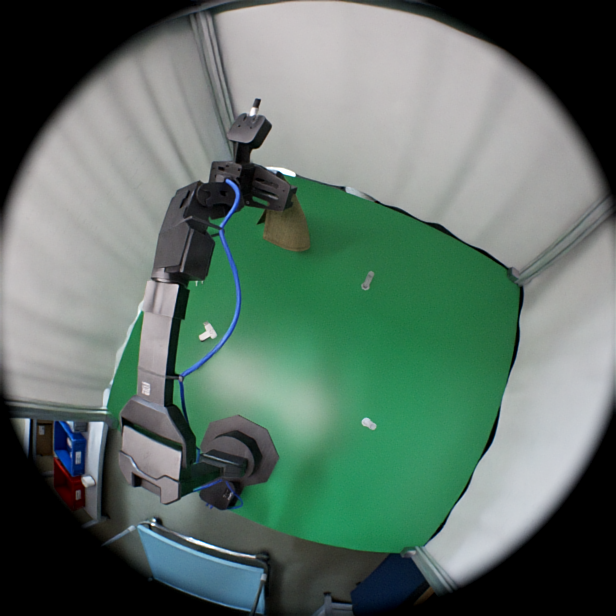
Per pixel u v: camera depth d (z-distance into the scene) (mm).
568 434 240
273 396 640
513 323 682
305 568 926
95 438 1017
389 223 793
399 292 721
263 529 1062
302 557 972
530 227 536
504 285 725
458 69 261
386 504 530
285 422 618
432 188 649
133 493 1066
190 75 415
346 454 588
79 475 857
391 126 528
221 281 739
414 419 611
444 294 717
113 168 399
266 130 282
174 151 572
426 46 240
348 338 684
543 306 553
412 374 649
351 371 657
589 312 303
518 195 476
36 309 289
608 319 218
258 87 525
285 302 716
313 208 812
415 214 791
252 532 1049
